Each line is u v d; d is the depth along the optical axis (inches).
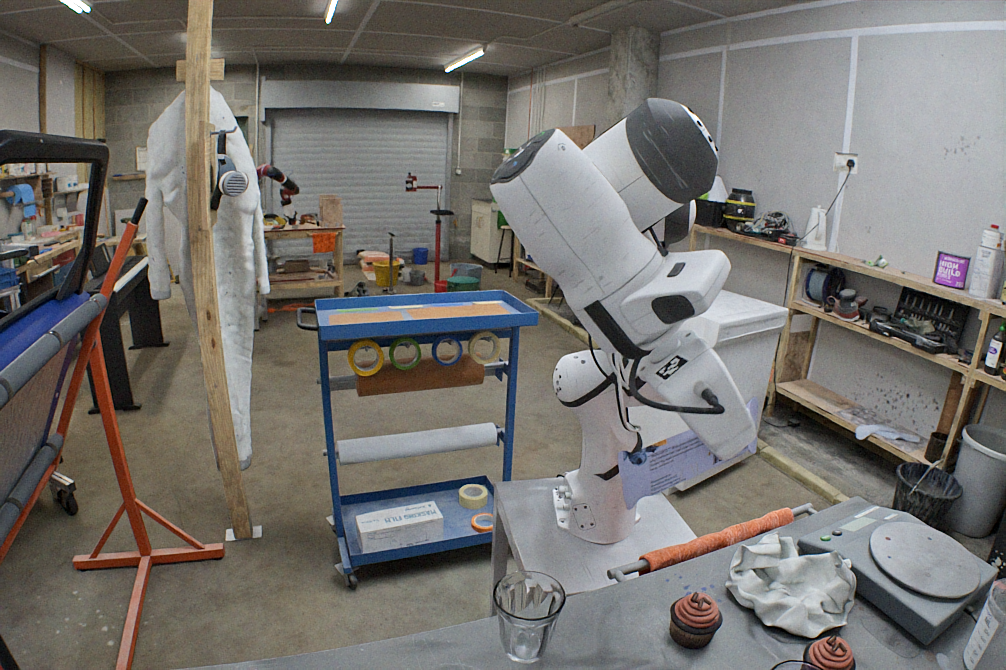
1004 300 82.01
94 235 47.11
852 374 121.07
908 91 97.09
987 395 88.62
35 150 23.93
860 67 107.06
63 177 167.28
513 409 80.92
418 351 70.60
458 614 70.05
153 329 156.27
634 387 15.90
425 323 65.45
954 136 89.36
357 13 164.23
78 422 107.74
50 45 149.16
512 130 298.33
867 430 105.08
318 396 132.99
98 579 65.32
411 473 103.28
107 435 62.56
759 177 142.91
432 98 274.83
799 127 127.31
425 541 76.54
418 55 240.89
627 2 137.78
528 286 255.87
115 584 65.25
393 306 75.96
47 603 58.43
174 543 76.12
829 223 123.29
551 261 16.93
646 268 16.71
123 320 182.81
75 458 93.84
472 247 317.55
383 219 295.56
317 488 95.68
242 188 60.58
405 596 72.46
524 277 282.67
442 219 308.34
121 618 59.74
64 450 95.89
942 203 94.67
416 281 252.04
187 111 58.84
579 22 170.63
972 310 91.15
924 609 22.90
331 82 252.71
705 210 150.87
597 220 16.13
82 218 194.81
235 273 73.67
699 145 17.33
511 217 16.88
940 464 88.80
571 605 26.81
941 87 89.63
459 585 75.52
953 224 93.01
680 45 164.58
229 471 75.72
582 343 184.61
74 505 76.14
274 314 198.52
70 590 61.90
